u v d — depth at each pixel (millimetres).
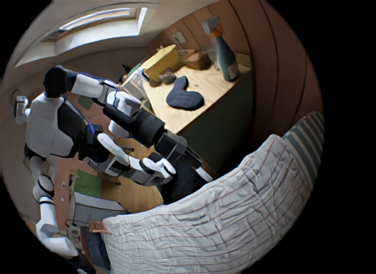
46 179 188
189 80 460
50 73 171
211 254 62
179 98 398
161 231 153
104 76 1795
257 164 118
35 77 646
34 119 164
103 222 257
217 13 166
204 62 413
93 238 188
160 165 1002
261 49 148
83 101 1916
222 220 106
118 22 577
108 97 392
